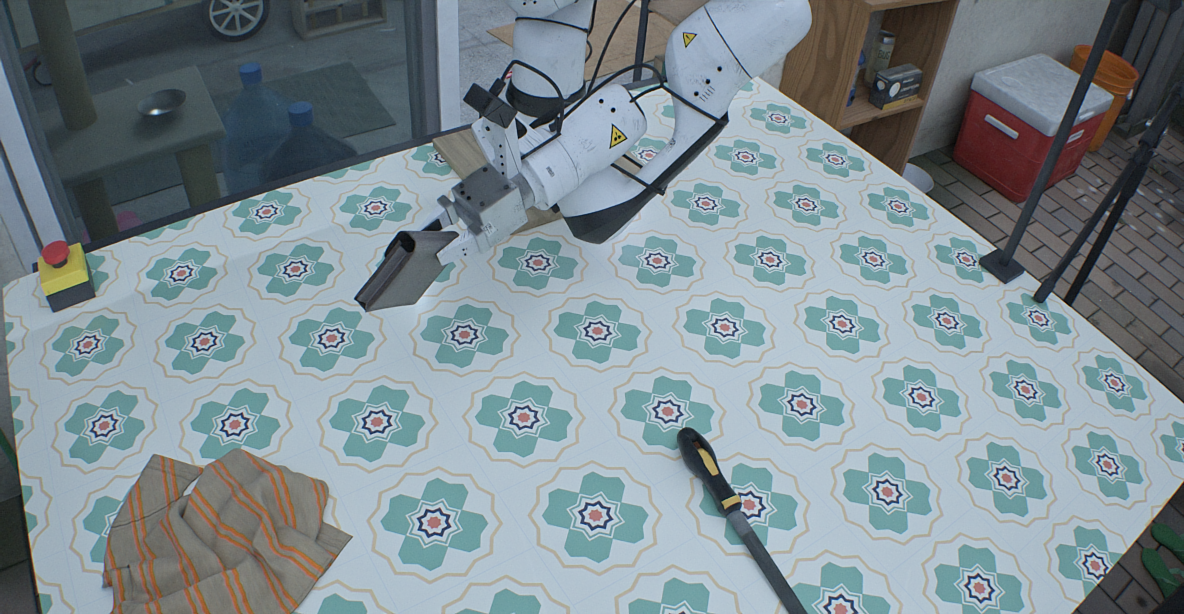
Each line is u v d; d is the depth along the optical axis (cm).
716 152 140.3
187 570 75.6
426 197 125.0
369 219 120.2
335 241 116.0
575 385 99.7
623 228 107.1
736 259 119.4
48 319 100.5
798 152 142.7
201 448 88.2
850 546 85.5
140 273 108.4
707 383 101.4
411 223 120.1
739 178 134.9
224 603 74.2
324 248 114.8
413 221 120.5
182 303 104.7
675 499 88.7
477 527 84.4
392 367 99.5
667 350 105.0
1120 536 87.3
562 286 112.4
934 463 94.3
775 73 215.4
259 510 79.3
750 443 95.0
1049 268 245.9
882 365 105.8
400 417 94.1
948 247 126.2
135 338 99.4
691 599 80.1
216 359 98.1
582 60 118.0
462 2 355.8
